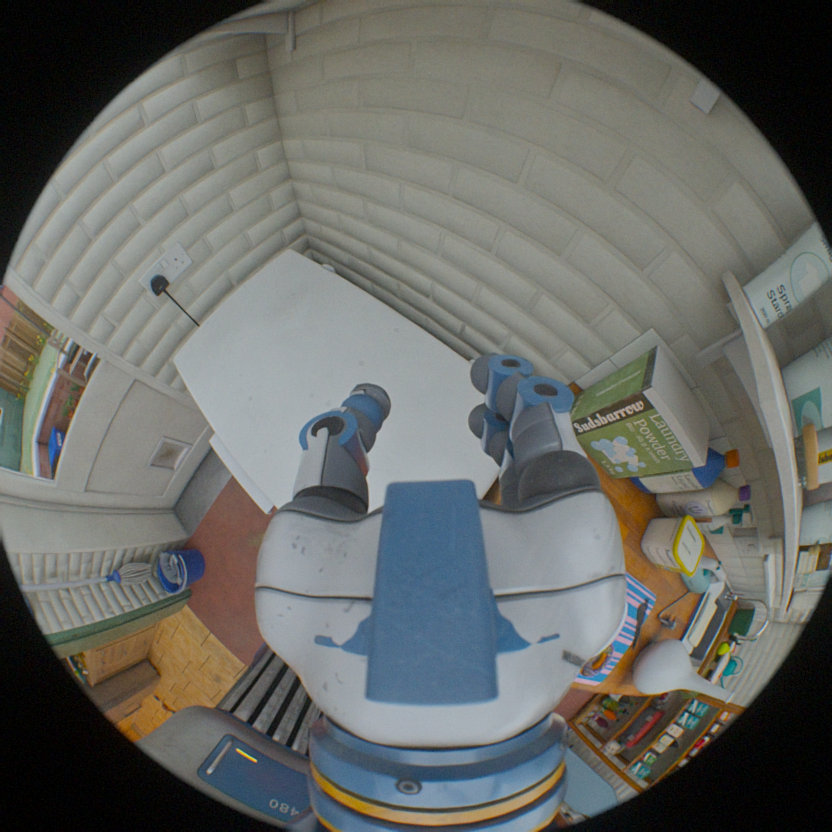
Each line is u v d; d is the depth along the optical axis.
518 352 0.566
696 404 0.248
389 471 0.473
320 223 0.600
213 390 0.479
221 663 0.748
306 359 0.522
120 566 0.456
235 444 0.452
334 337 0.544
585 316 0.364
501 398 0.100
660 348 0.266
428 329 0.745
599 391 0.392
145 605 0.488
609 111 0.079
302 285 0.583
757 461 0.184
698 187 0.077
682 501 0.354
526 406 0.084
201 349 0.505
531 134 0.169
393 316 0.573
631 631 0.328
